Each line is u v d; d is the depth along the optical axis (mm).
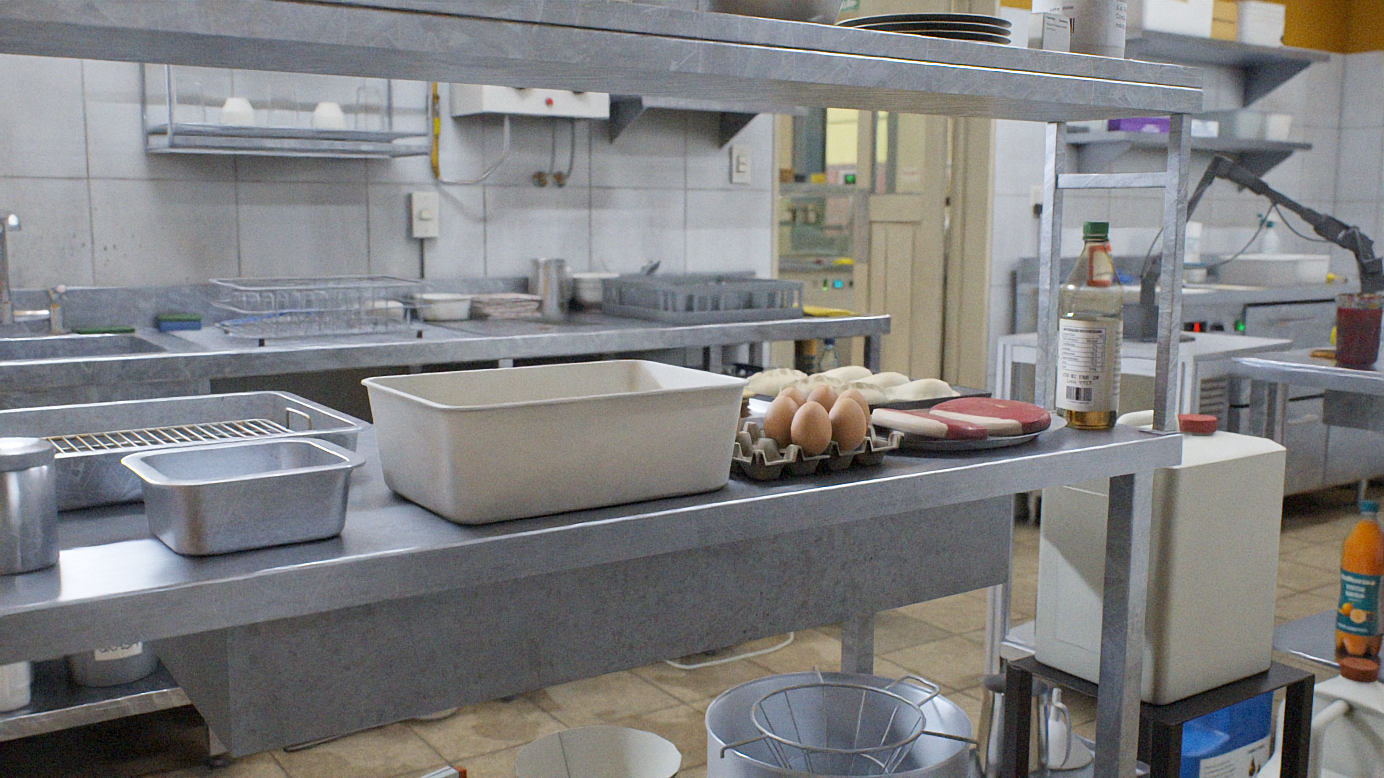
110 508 1180
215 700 1093
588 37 1083
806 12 1269
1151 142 4739
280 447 1170
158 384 2497
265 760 2691
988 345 4681
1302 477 4632
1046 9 1561
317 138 3220
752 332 3263
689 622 1305
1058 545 1941
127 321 3007
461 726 2877
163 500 1020
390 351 2725
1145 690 1828
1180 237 1592
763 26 1184
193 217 3075
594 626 1241
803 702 1947
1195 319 4183
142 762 2675
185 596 951
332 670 1096
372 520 1143
